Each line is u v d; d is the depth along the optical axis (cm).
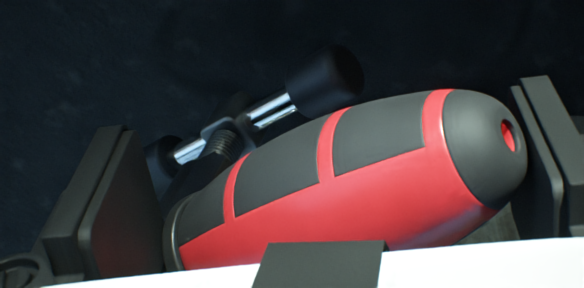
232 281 9.2
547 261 8.7
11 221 31.8
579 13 23.8
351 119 14.2
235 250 15.3
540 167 13.0
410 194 13.2
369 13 24.7
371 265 8.9
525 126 14.0
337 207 13.8
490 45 24.7
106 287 9.5
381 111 14.0
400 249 13.8
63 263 13.1
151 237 16.4
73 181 14.3
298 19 25.1
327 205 13.9
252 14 25.2
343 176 13.7
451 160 12.9
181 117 27.8
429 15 24.4
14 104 28.5
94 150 15.2
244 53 26.1
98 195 14.0
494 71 25.2
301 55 25.8
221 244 15.5
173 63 26.6
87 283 9.6
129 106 27.9
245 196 15.1
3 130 29.2
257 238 14.8
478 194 13.1
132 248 15.1
